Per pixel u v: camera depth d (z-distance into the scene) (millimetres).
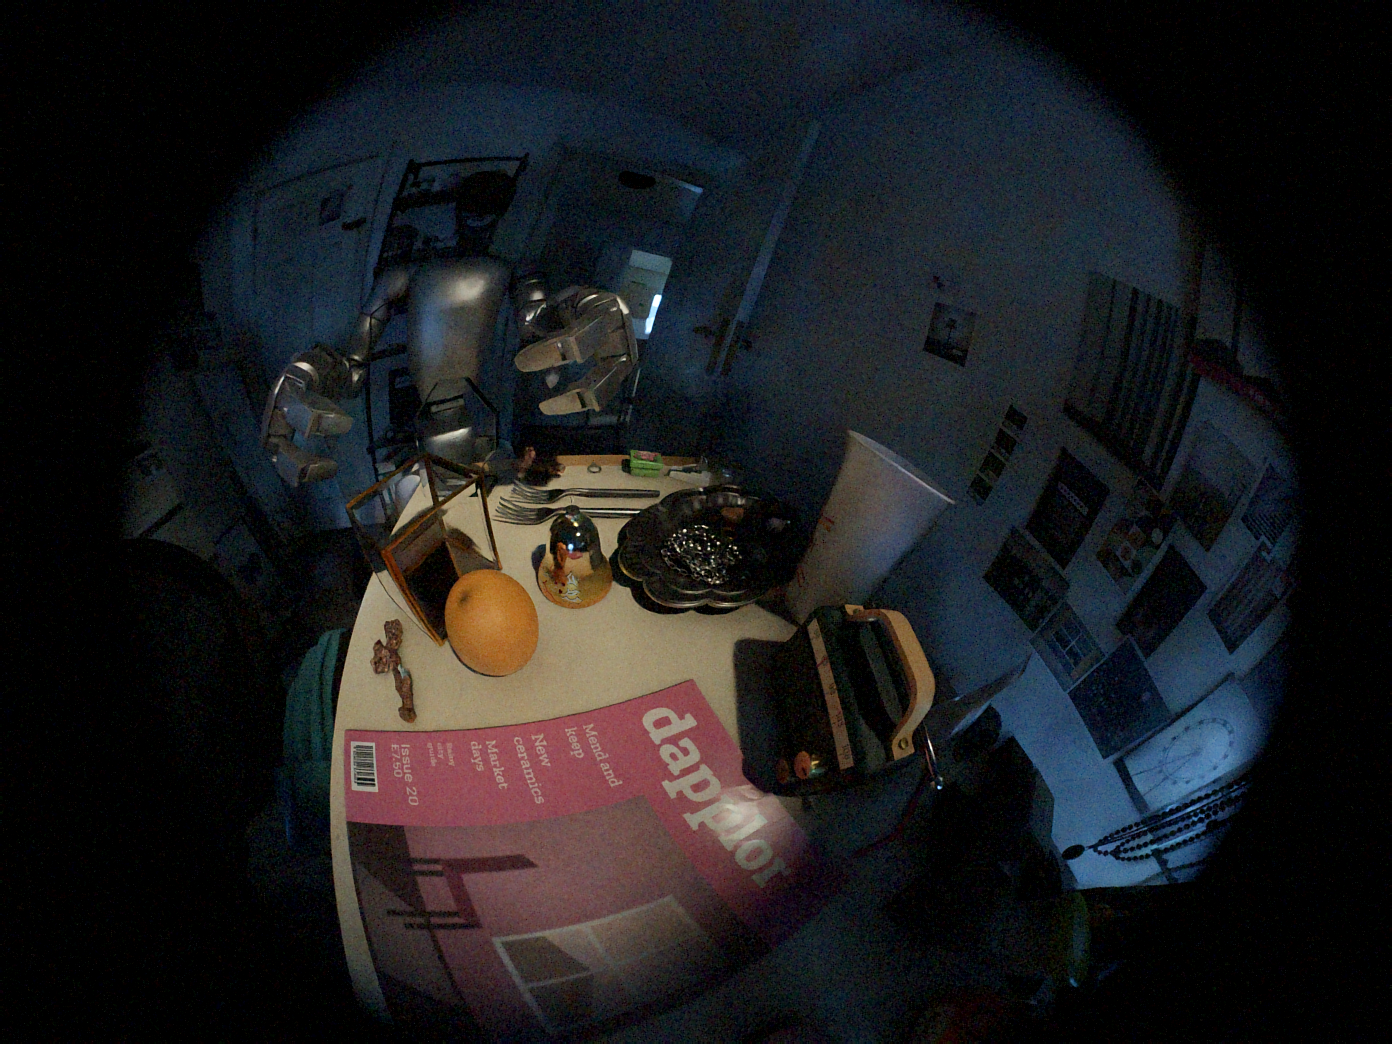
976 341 220
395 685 72
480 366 328
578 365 2151
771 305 610
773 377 662
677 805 103
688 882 57
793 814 108
